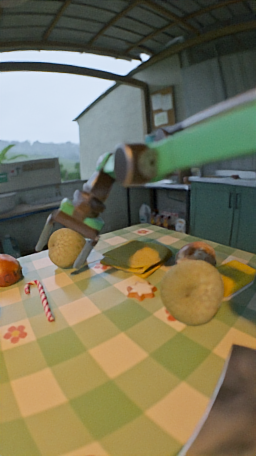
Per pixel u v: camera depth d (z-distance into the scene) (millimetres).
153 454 80
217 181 1480
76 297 346
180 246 554
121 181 208
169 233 669
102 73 1977
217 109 136
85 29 1395
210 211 1632
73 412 130
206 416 105
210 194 1590
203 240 584
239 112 91
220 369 170
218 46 1929
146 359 206
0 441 68
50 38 1432
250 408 96
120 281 398
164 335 245
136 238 641
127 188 2577
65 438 96
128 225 2757
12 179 1695
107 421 122
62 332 256
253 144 90
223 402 115
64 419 119
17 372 171
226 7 816
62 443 89
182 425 109
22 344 222
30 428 98
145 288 351
